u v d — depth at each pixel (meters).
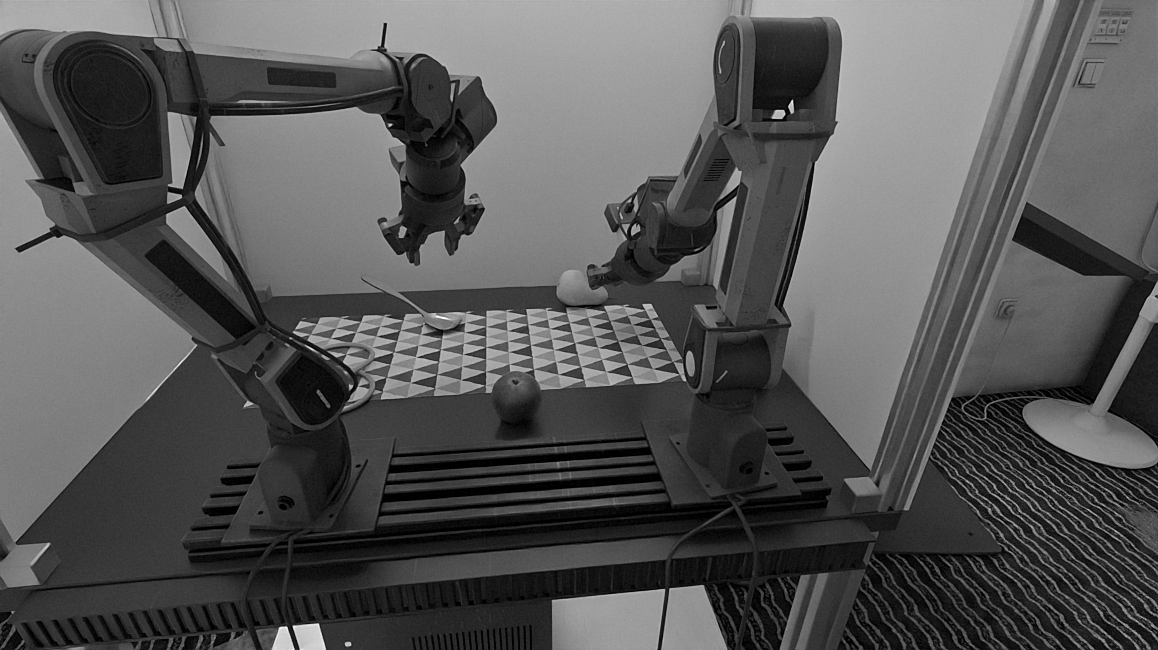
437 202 0.649
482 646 0.955
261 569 0.549
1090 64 1.760
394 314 1.025
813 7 0.753
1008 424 2.176
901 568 1.591
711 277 1.147
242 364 0.472
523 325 0.991
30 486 0.591
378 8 0.896
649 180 0.763
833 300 0.737
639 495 0.603
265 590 0.530
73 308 0.661
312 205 1.020
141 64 0.342
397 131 0.591
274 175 0.989
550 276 1.137
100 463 0.674
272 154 0.974
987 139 0.460
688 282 1.147
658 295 1.109
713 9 0.953
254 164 0.977
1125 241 2.109
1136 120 1.886
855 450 0.704
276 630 1.402
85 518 0.600
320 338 0.943
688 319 1.020
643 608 1.215
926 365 0.537
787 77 0.452
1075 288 2.173
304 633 1.157
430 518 0.566
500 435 0.728
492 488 0.610
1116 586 1.547
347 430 0.733
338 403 0.541
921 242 0.578
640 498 0.593
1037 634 1.422
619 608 1.214
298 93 0.452
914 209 0.586
